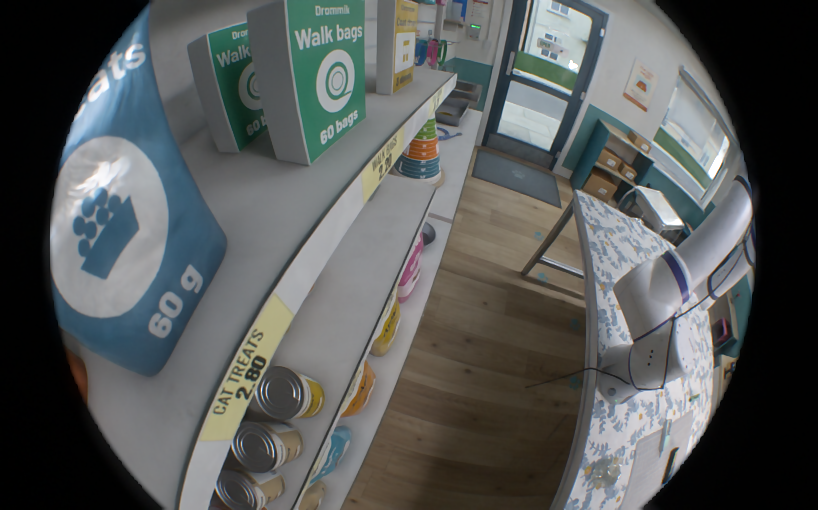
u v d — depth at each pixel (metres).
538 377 1.154
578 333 1.312
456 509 0.695
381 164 0.196
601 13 0.832
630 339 0.533
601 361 0.500
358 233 0.549
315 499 0.342
